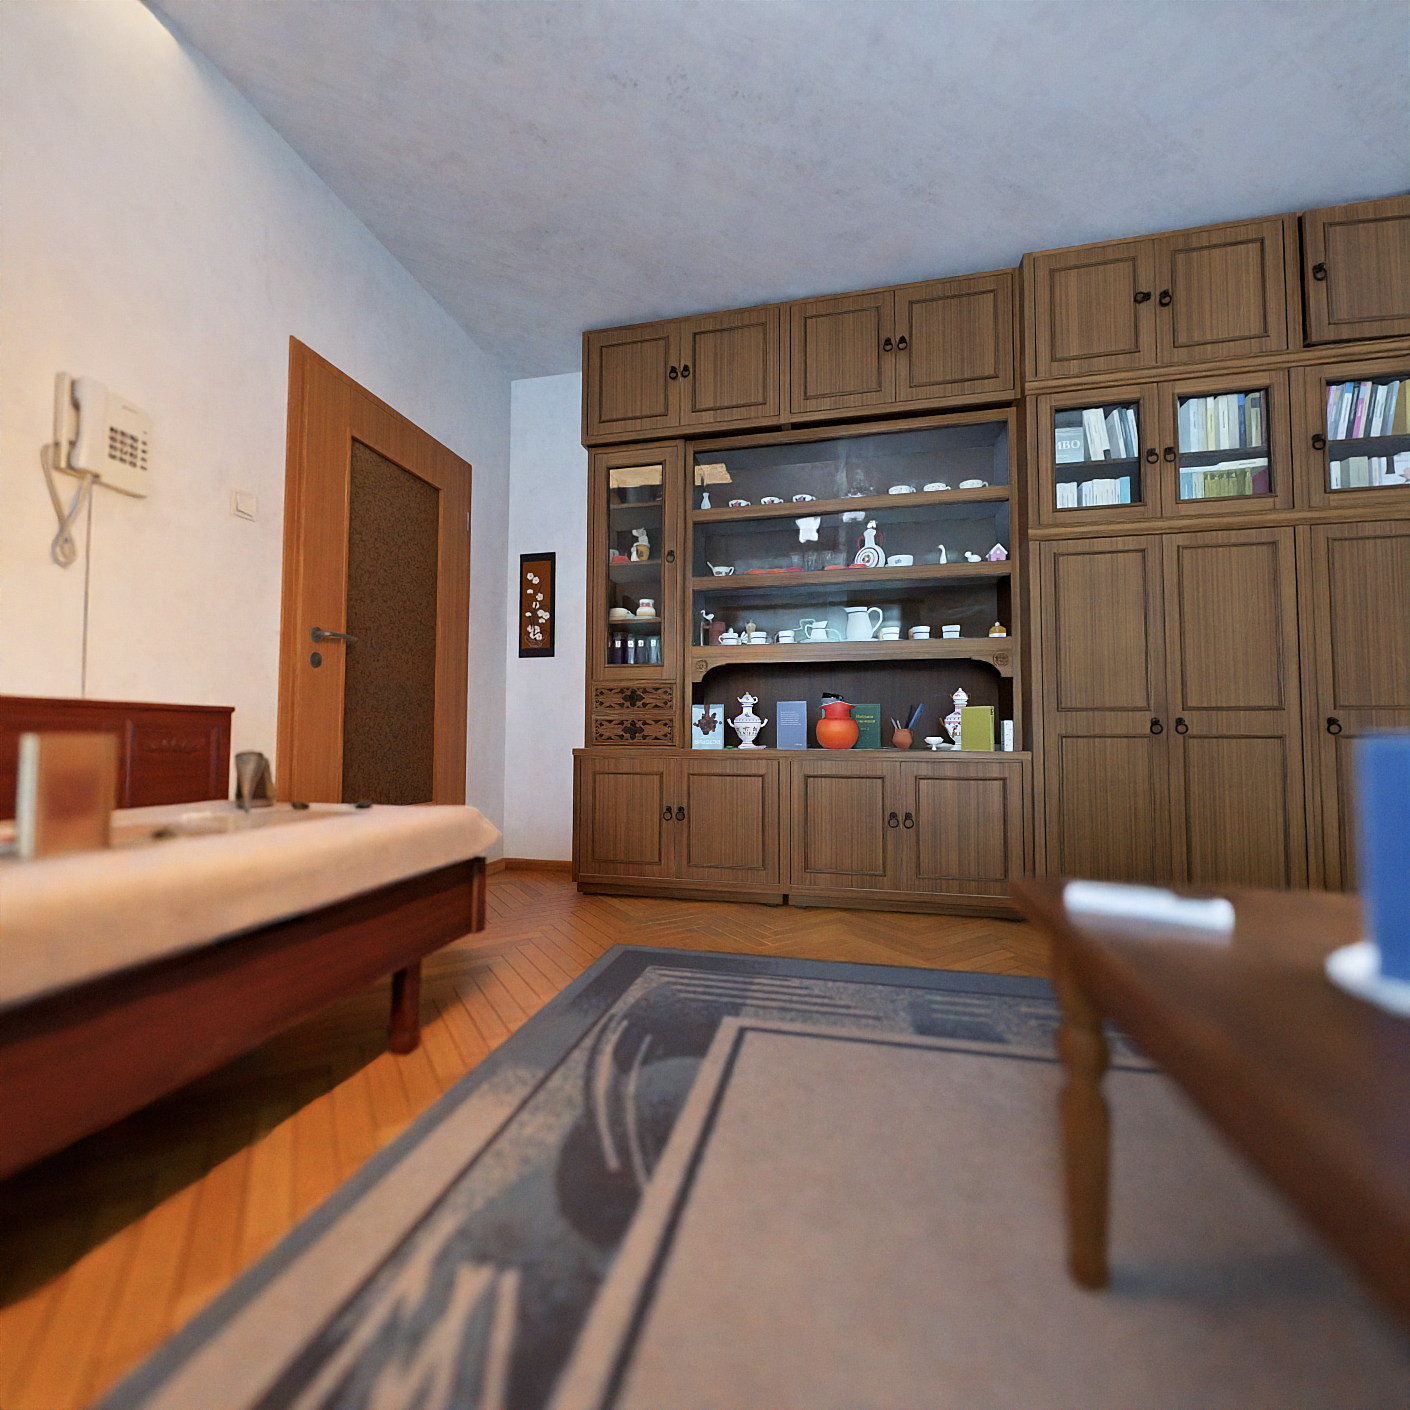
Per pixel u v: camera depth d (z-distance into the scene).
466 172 2.150
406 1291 0.775
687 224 2.365
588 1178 0.975
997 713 2.785
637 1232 0.869
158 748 1.601
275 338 2.000
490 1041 1.427
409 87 1.869
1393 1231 0.278
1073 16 1.680
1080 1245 0.781
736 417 2.719
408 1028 1.363
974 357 2.513
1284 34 1.722
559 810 3.241
